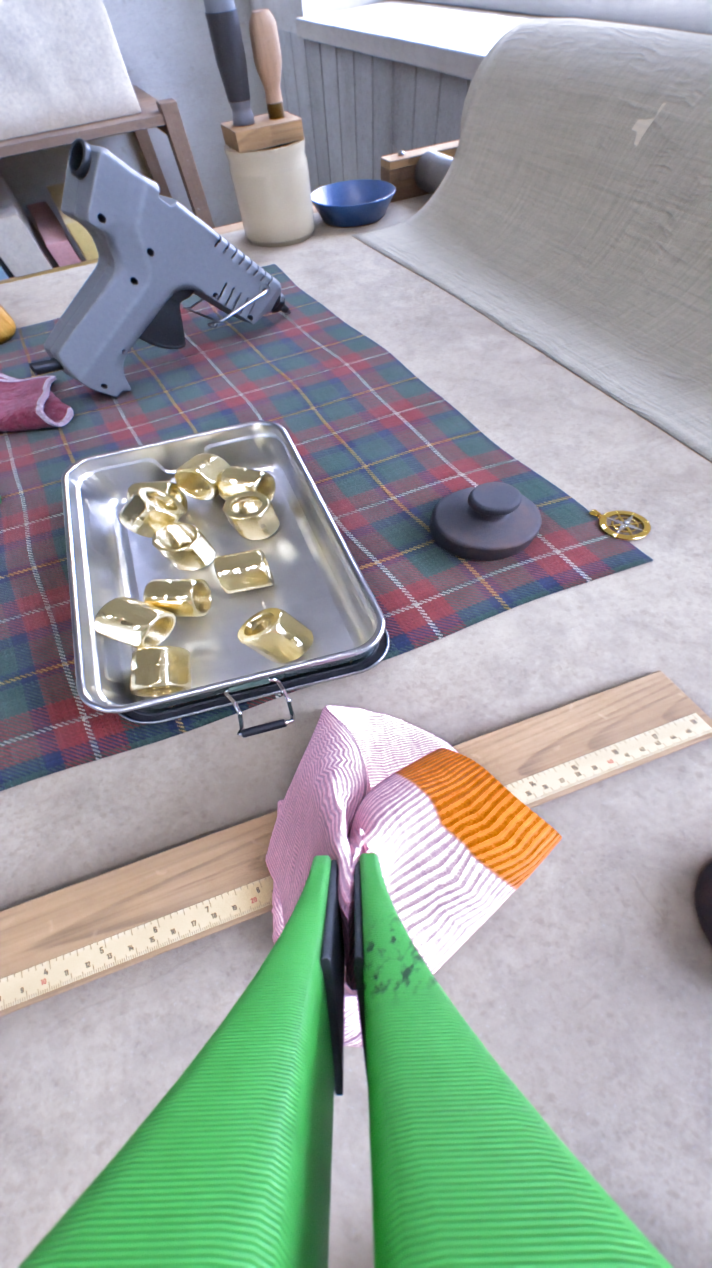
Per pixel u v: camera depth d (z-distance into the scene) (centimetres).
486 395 39.3
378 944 5.4
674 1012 17.9
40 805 24.0
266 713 25.7
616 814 21.7
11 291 58.1
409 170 60.8
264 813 23.0
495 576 29.2
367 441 37.1
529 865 8.9
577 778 22.0
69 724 26.2
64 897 20.5
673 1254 14.9
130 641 24.4
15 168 144.4
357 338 45.4
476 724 24.5
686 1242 15.0
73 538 27.7
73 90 103.5
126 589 30.6
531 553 29.9
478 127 50.4
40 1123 17.7
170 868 20.9
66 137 106.6
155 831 22.9
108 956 19.2
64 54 98.6
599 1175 15.9
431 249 54.6
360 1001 5.3
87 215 31.4
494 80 47.5
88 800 24.0
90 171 30.3
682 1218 15.3
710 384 37.2
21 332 51.7
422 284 50.5
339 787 11.4
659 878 20.2
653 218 39.6
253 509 32.3
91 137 107.9
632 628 26.7
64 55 98.7
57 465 38.6
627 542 29.8
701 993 18.1
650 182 38.8
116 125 107.5
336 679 26.5
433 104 92.2
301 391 41.5
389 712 25.2
